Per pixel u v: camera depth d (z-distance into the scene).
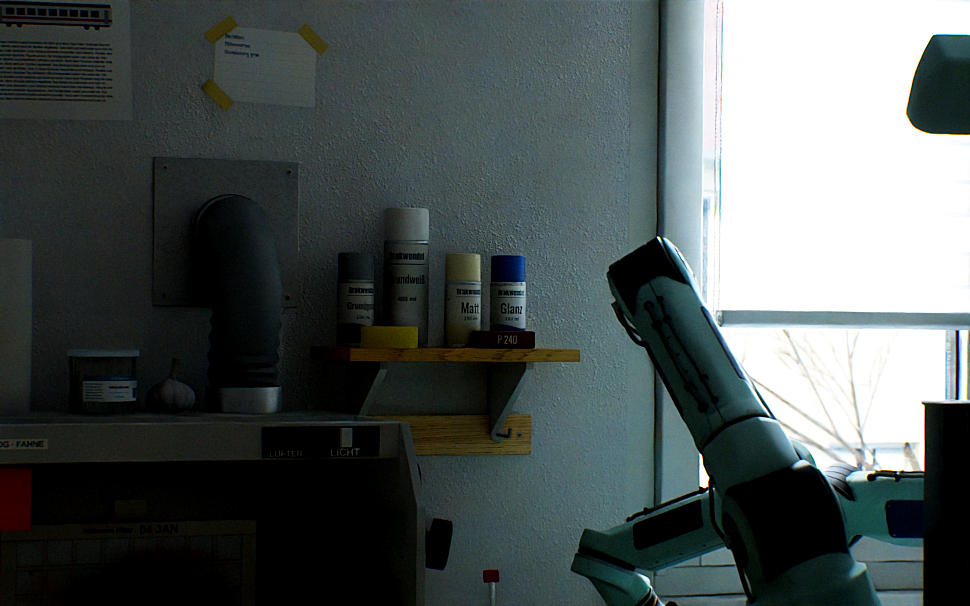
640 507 3.467
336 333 3.298
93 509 3.044
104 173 3.183
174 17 3.218
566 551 3.421
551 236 3.414
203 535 3.072
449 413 3.357
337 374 3.298
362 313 3.204
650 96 3.475
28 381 2.976
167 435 2.759
